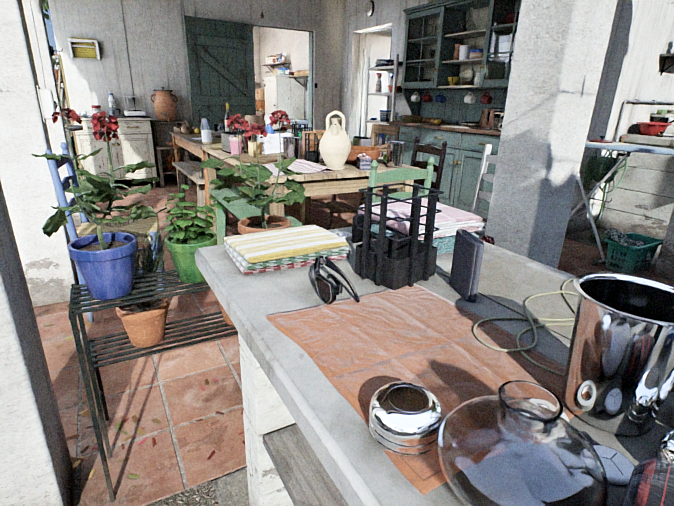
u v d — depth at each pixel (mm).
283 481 867
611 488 373
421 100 5082
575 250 3420
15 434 1000
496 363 547
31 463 1040
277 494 1061
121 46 5074
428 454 403
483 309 690
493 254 940
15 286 990
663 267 2908
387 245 867
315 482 854
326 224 3959
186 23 5175
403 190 2497
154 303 1411
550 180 1688
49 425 1104
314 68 6323
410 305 696
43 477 1066
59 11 4695
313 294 728
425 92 5001
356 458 398
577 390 447
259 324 628
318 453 441
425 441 396
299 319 644
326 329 618
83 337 1213
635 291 466
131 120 5356
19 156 2077
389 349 572
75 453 1381
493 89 4158
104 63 5045
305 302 699
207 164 1146
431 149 2830
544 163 1648
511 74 1715
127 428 1491
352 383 501
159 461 1360
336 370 525
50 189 2182
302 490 836
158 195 4937
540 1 1562
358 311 672
